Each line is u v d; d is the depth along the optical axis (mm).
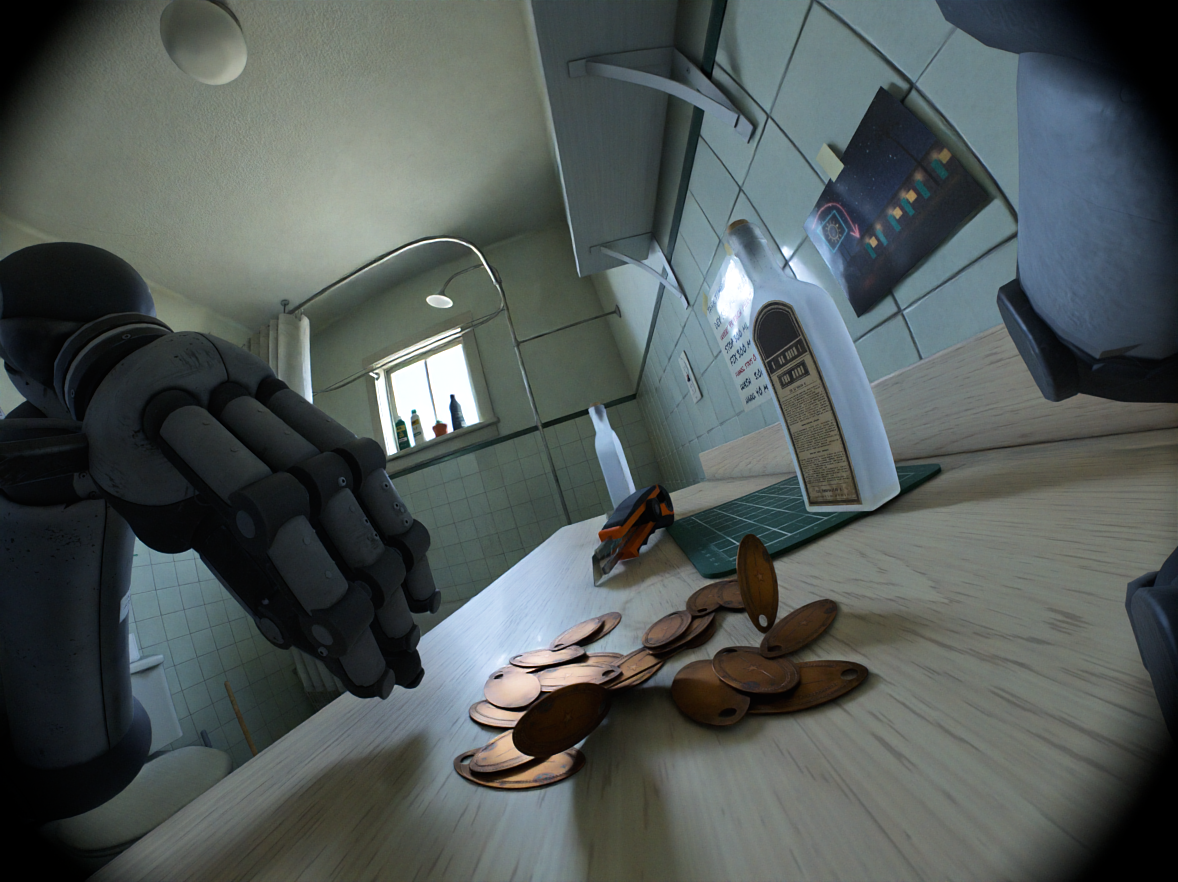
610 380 1924
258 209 1084
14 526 66
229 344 97
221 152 765
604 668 112
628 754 64
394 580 102
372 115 956
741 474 642
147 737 139
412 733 89
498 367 1989
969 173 103
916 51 92
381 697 81
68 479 83
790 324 177
